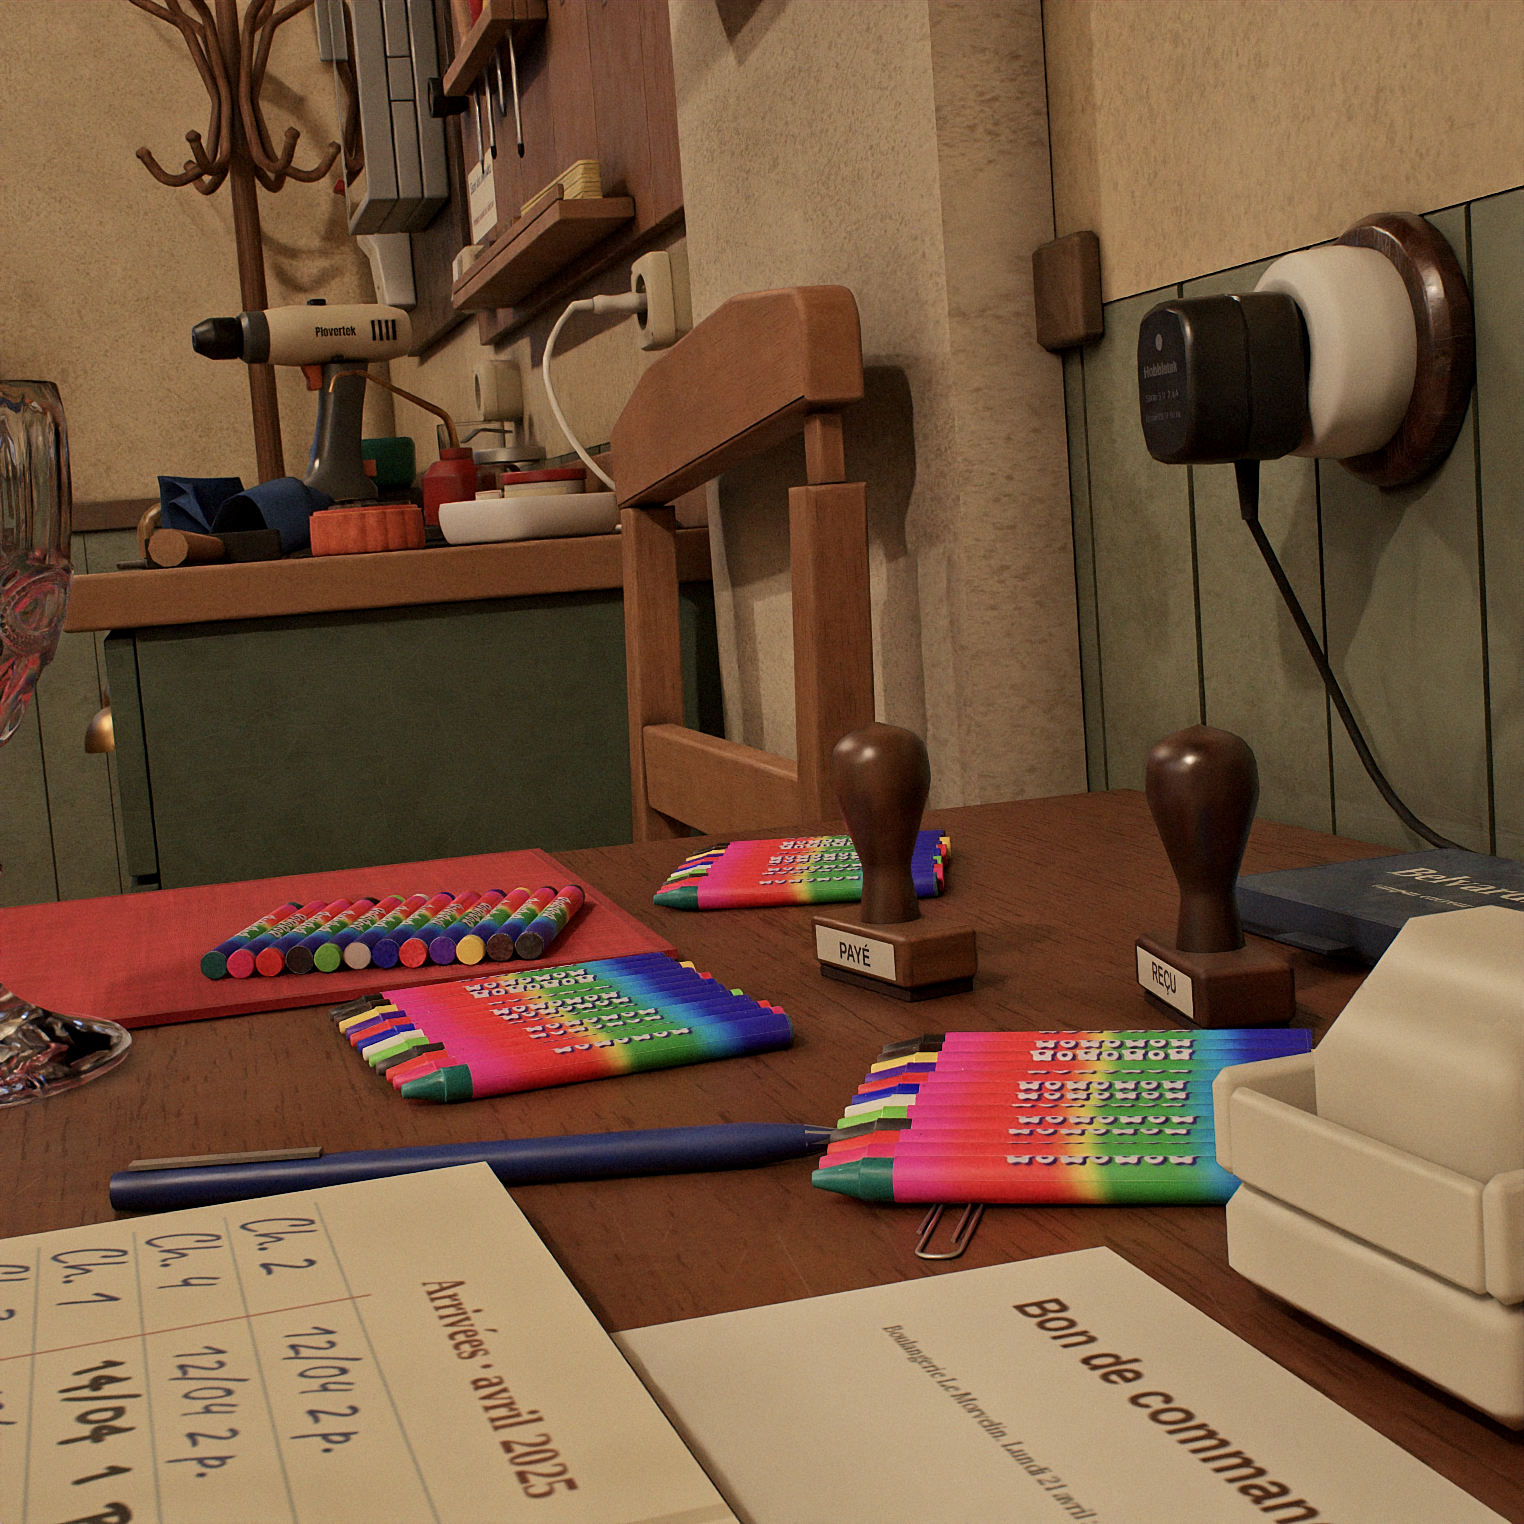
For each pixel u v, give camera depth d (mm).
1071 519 965
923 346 972
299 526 1879
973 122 935
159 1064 539
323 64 3448
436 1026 520
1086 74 904
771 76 1154
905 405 1003
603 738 1435
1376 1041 299
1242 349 665
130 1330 318
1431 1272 281
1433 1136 284
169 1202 413
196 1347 309
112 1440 278
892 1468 277
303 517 1883
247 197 3217
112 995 613
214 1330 315
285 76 3434
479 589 1391
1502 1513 255
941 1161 380
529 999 544
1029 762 966
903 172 975
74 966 663
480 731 1414
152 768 1362
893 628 1051
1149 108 852
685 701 1448
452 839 1415
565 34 1833
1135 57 859
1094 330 909
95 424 3403
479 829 1419
